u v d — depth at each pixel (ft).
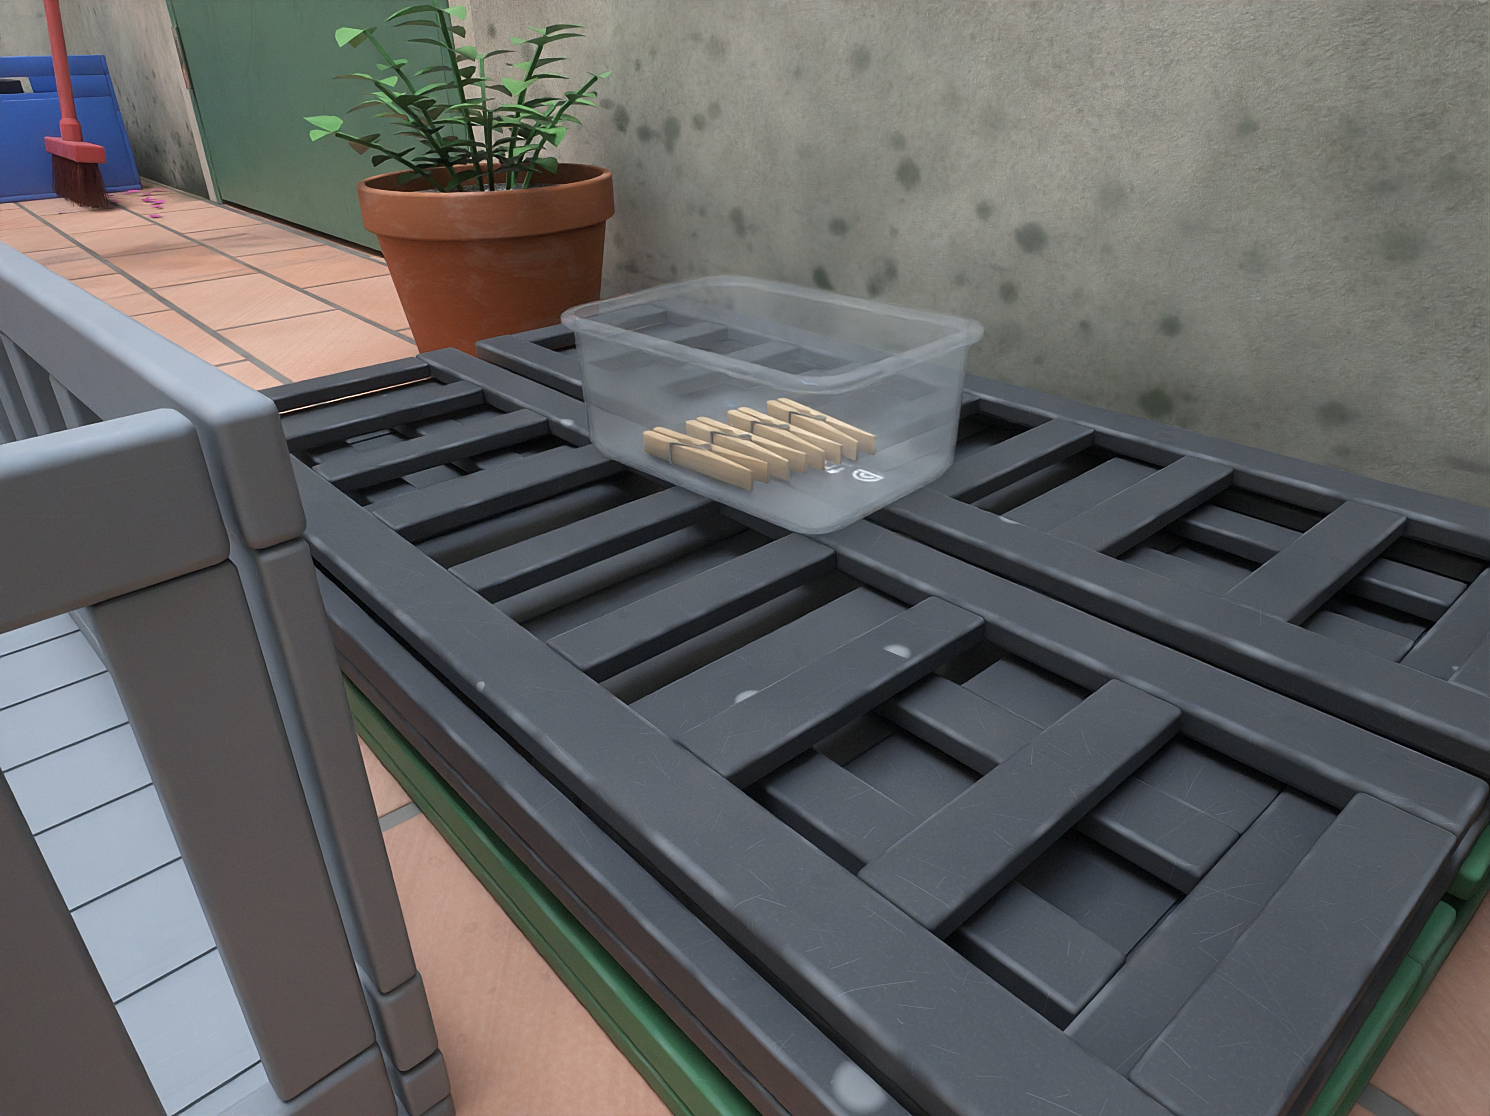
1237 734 0.937
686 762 0.906
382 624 1.321
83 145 5.817
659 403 1.800
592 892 0.858
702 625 1.157
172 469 0.542
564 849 0.877
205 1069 0.899
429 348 2.601
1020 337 2.024
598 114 2.886
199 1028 0.937
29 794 1.238
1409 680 0.997
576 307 2.598
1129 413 1.892
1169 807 0.911
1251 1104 0.612
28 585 0.512
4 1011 0.579
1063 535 1.305
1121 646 1.062
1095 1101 0.612
